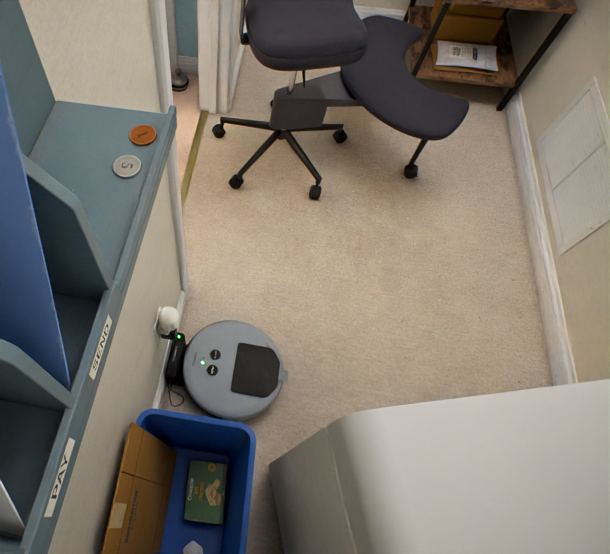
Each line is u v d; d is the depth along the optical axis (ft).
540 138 5.668
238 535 3.163
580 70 5.152
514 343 4.902
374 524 1.677
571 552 1.551
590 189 4.683
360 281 5.306
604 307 4.247
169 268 4.043
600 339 4.231
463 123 6.469
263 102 6.774
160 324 3.737
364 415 1.800
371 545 1.690
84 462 2.418
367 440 1.764
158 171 1.200
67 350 0.976
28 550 0.739
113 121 1.303
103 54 1.751
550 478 1.657
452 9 6.342
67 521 2.294
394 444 1.728
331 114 6.620
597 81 4.847
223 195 5.960
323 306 5.166
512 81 6.211
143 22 2.168
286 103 5.424
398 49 5.486
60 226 0.760
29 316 0.775
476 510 1.618
